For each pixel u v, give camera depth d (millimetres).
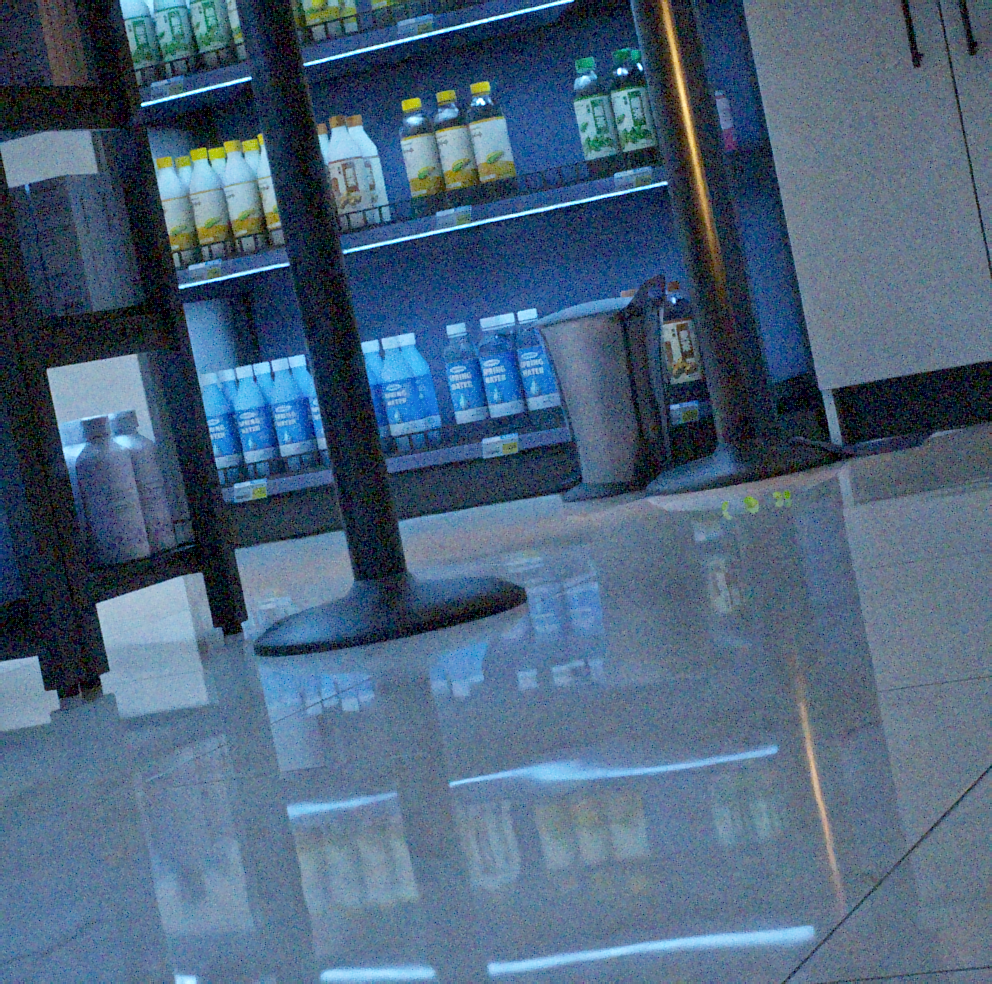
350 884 1716
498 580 3250
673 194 4524
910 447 4467
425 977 1425
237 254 5256
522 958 1424
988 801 1584
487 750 2152
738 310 4899
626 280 5396
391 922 1578
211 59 5246
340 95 5567
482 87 5077
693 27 4862
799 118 4751
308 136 3207
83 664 3198
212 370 5621
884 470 4114
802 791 1727
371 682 2744
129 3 5304
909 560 2876
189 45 5283
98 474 3431
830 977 1264
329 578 4152
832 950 1313
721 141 4886
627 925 1452
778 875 1500
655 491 4512
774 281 5288
